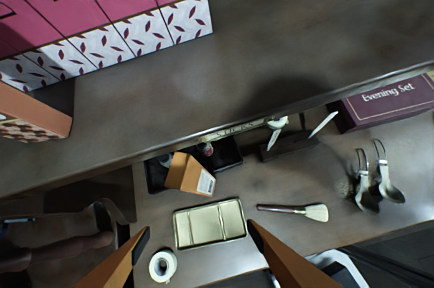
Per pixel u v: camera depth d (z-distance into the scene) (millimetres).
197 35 184
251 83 158
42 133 152
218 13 196
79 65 181
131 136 156
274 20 181
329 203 380
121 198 392
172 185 201
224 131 153
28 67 170
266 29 178
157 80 174
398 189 360
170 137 150
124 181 421
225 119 149
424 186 367
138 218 425
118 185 395
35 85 189
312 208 367
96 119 168
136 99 170
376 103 376
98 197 329
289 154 428
